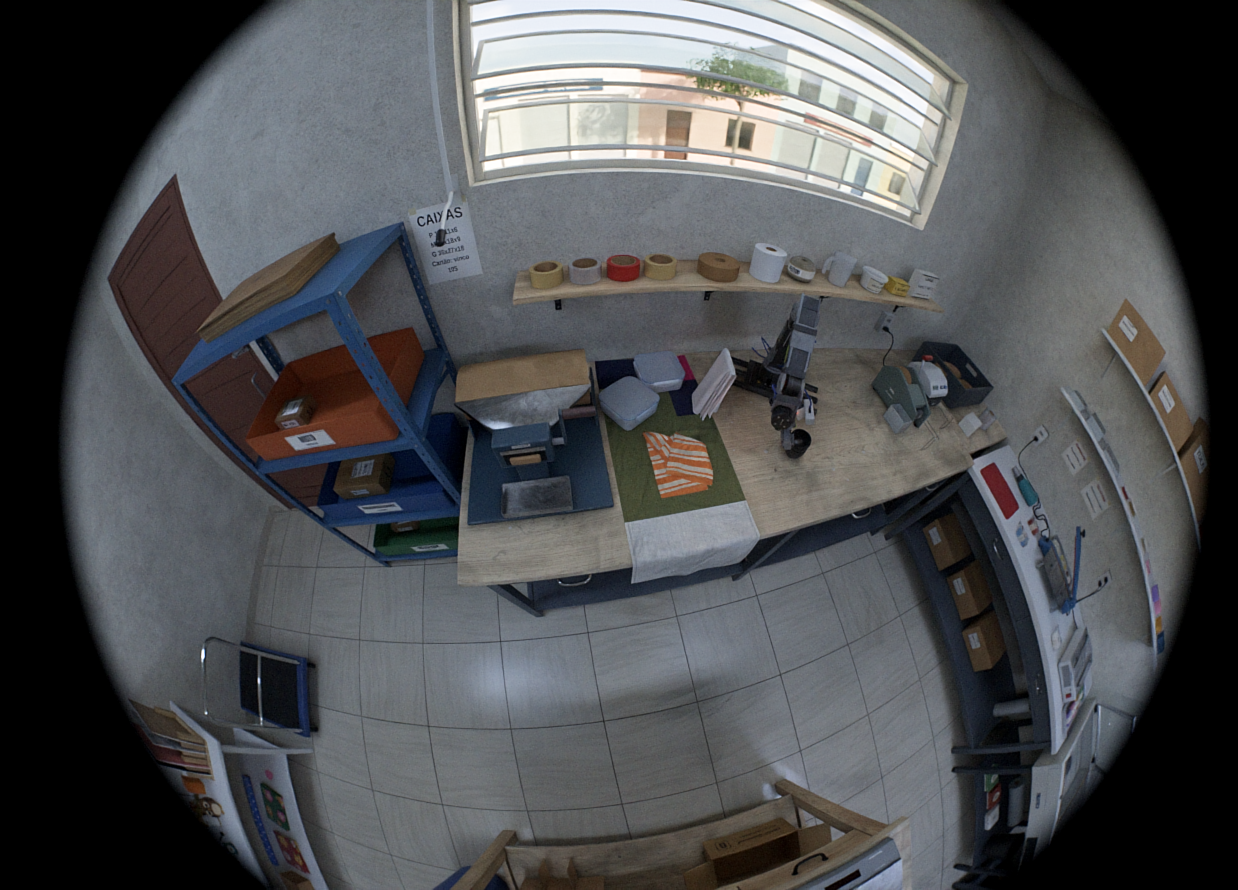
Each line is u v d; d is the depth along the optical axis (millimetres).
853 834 419
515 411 852
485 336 1140
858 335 1478
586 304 1132
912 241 1025
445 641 1395
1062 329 748
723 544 901
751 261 999
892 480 1045
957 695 1111
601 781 1052
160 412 598
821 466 1072
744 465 1064
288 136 334
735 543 908
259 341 760
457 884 343
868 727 1130
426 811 800
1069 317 679
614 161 805
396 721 1083
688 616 1564
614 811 954
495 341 1169
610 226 916
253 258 550
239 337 409
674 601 1610
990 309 1225
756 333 1380
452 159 632
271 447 719
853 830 441
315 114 335
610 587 1456
